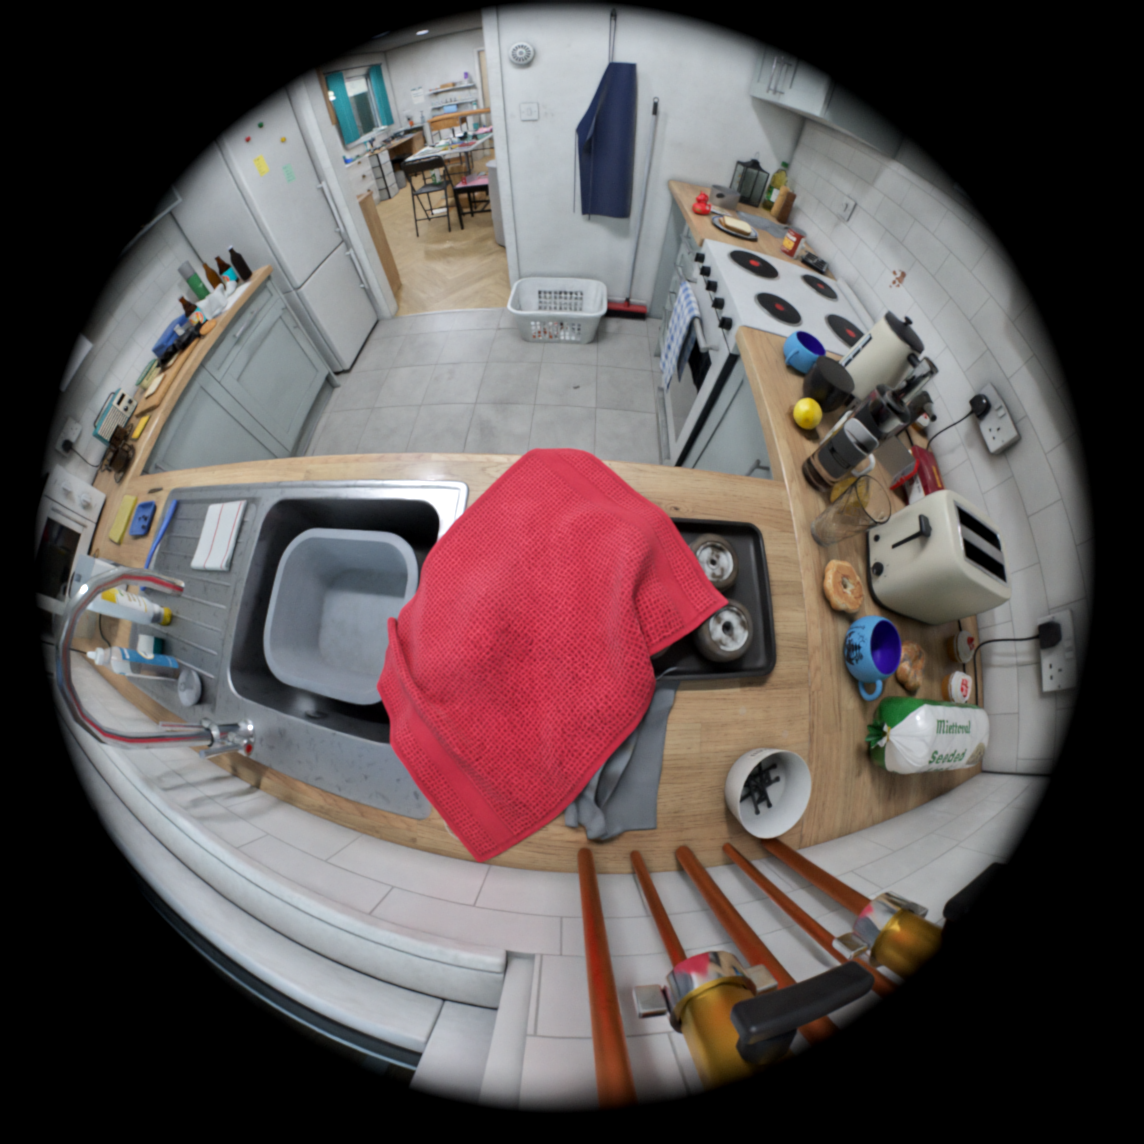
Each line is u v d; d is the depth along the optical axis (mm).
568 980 172
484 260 2264
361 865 289
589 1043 104
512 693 431
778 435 580
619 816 384
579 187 1231
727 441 901
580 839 377
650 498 531
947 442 543
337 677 529
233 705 409
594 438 1651
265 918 169
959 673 390
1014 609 350
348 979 148
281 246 964
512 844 371
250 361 1077
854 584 459
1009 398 328
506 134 956
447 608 461
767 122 709
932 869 181
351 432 1685
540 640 446
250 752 349
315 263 1230
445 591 473
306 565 584
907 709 337
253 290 922
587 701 407
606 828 356
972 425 454
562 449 574
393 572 661
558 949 212
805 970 134
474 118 2988
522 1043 105
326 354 1664
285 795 373
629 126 861
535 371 1800
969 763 277
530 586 473
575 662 431
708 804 389
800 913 187
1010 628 356
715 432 989
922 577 363
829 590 460
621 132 895
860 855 284
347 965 165
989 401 374
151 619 392
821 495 540
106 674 388
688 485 539
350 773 393
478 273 2189
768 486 543
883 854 263
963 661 403
